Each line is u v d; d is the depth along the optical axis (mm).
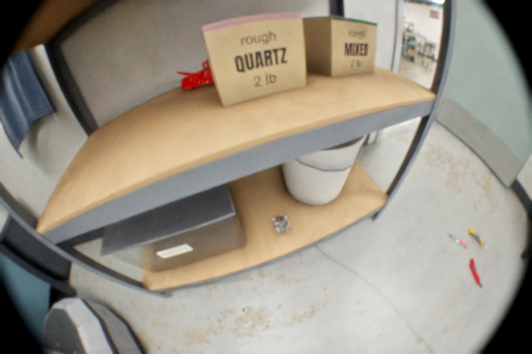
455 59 554
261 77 229
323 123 185
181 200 358
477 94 495
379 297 397
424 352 190
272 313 439
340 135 206
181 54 371
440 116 920
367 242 542
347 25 216
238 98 240
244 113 216
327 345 335
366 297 412
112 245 290
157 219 330
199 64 408
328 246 566
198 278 422
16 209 87
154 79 387
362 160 822
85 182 182
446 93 778
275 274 531
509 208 304
